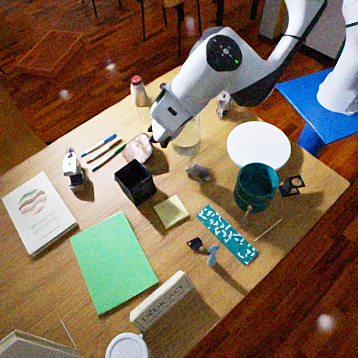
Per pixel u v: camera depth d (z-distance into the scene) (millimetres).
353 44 793
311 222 716
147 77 2246
